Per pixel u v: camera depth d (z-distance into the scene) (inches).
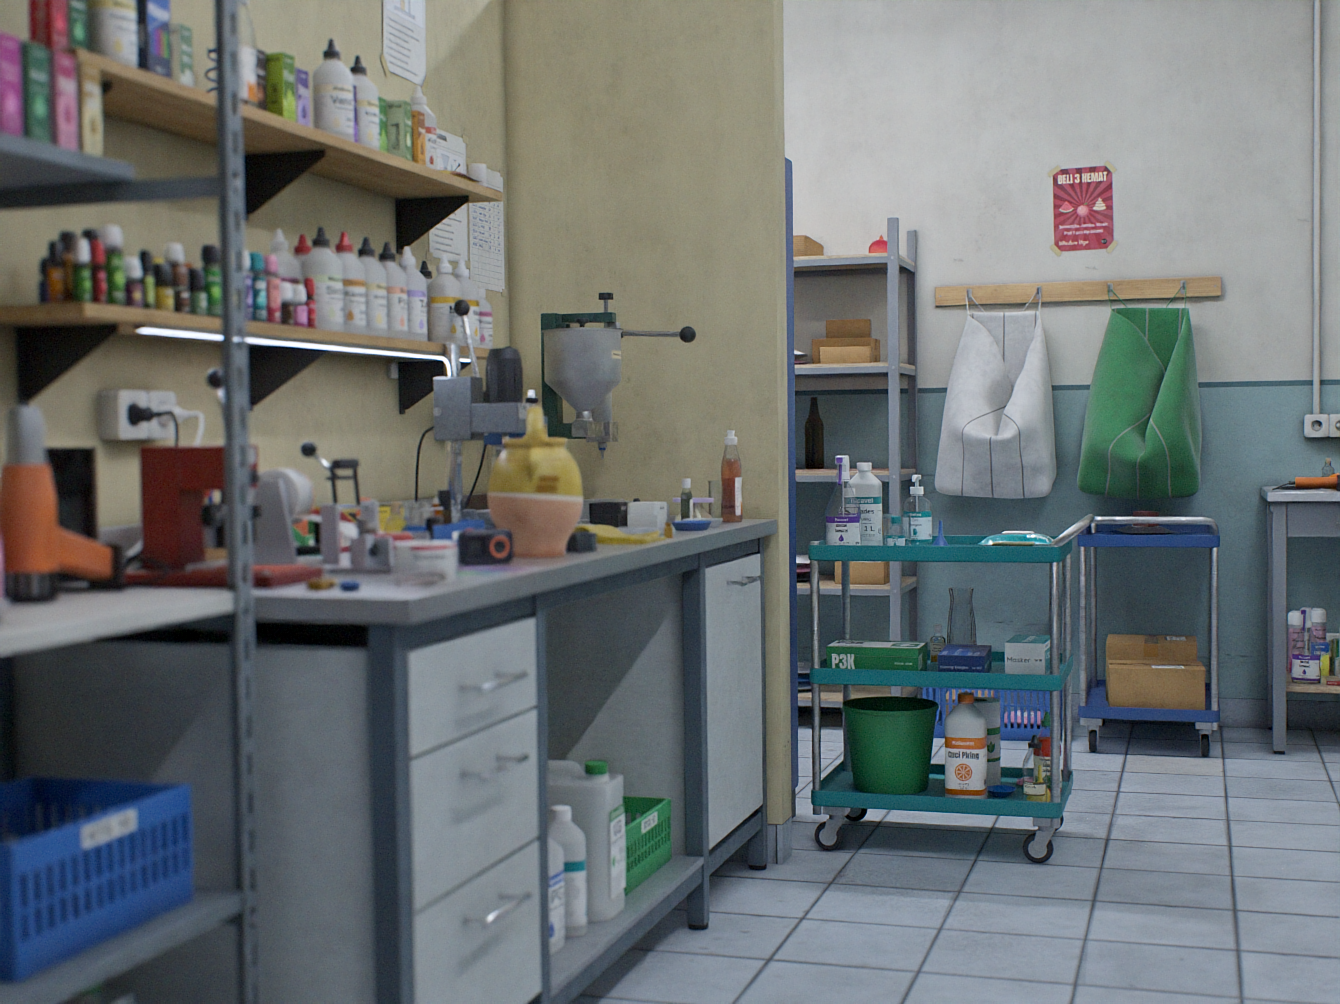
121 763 93.85
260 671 91.02
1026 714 232.69
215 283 105.75
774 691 163.30
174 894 83.56
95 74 85.95
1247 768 207.15
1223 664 236.79
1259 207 232.88
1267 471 234.01
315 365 132.57
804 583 239.10
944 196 245.47
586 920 120.23
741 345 162.83
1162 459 226.16
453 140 157.00
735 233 162.54
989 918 144.76
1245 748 220.10
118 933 79.22
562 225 167.70
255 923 87.05
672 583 142.66
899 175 247.26
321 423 133.48
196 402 116.82
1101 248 239.23
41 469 81.39
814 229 251.31
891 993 125.72
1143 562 239.40
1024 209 242.20
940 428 247.05
